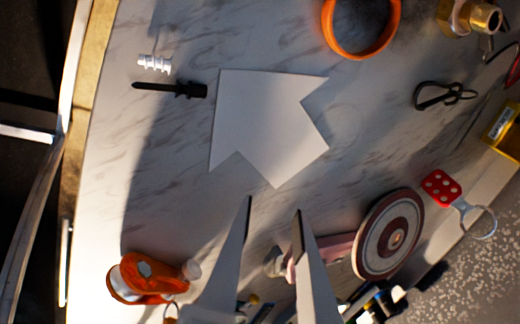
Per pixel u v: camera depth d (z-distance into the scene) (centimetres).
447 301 47.5
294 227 15.7
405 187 38.7
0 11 74.7
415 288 53.9
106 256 28.4
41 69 89.5
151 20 17.9
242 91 22.8
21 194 112.2
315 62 23.4
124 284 26.0
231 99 22.9
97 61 95.4
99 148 21.7
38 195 68.0
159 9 17.7
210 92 22.2
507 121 35.5
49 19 81.9
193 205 28.1
